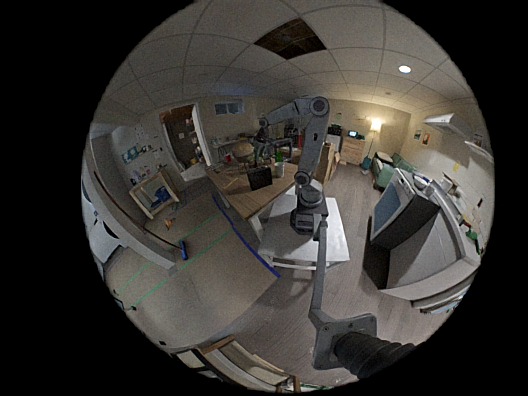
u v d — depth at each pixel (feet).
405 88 1.719
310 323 1.201
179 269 1.841
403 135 5.531
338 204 4.956
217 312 1.176
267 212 4.632
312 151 1.164
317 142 1.073
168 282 1.220
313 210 1.510
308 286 2.133
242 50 1.495
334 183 6.590
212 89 3.968
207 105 5.171
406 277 0.934
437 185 1.063
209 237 3.292
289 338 0.844
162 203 3.979
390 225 2.078
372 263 2.339
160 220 3.337
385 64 1.133
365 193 5.608
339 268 2.479
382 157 6.384
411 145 4.454
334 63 2.325
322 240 0.839
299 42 1.686
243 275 2.340
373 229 2.929
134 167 2.141
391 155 7.288
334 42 1.103
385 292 1.326
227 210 4.635
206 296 1.481
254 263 2.718
